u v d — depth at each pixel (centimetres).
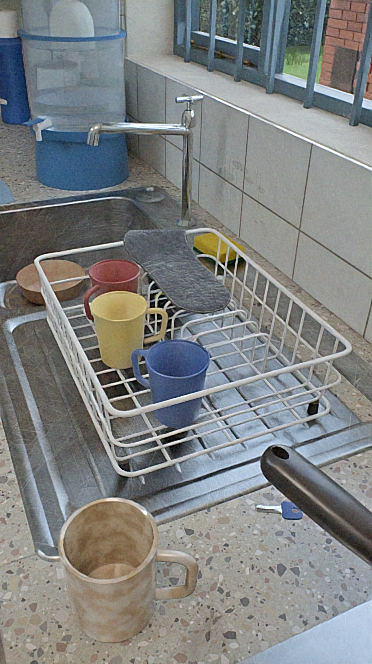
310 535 57.9
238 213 116.0
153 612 50.1
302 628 49.9
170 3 154.4
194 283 80.4
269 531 58.2
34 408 73.3
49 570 54.1
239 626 49.9
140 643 48.5
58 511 59.5
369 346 86.1
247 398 75.7
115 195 136.4
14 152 164.4
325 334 88.0
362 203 81.5
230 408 70.9
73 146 133.9
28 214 129.2
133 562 53.4
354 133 93.6
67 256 137.8
